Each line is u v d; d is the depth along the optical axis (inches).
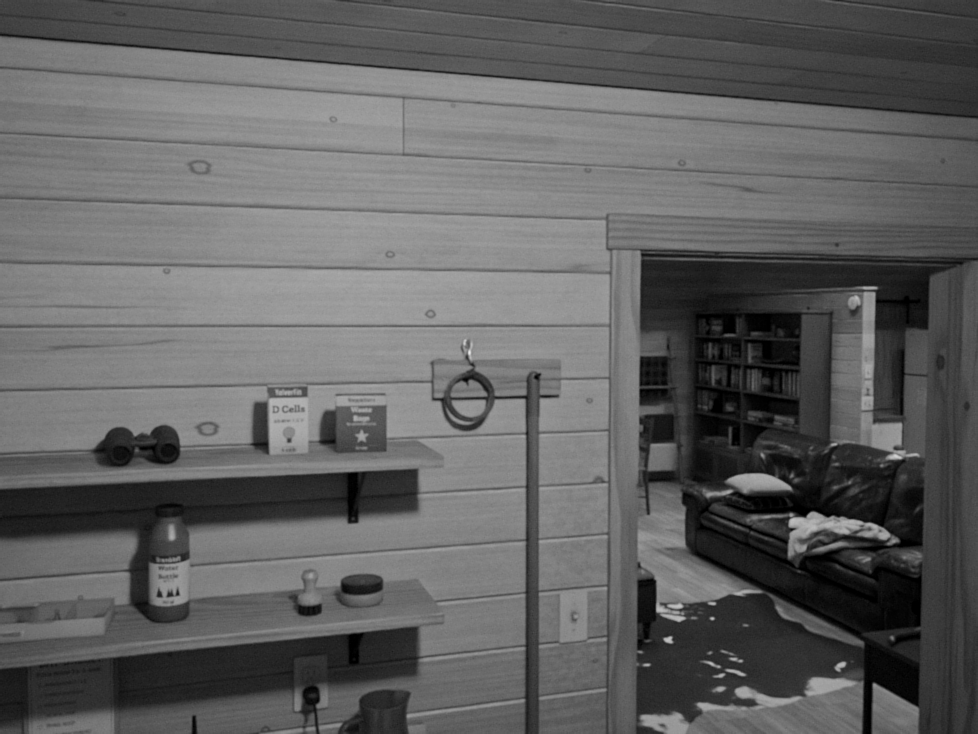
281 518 71.54
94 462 62.61
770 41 65.41
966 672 90.21
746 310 370.75
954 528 93.53
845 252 85.29
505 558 77.32
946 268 94.15
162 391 68.46
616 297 78.58
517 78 76.21
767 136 83.01
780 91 79.85
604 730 80.89
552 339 77.66
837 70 73.05
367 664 74.36
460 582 76.22
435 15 59.89
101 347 67.05
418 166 73.49
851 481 231.82
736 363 355.49
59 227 65.83
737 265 388.42
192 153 68.30
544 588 78.52
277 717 72.18
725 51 67.88
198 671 70.20
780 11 59.00
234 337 69.84
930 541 96.74
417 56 69.30
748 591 232.93
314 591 65.97
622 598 80.11
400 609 67.01
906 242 87.31
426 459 65.30
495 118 75.23
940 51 67.80
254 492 70.83
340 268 72.45
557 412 78.11
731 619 211.15
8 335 65.17
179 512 64.41
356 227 72.23
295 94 70.35
